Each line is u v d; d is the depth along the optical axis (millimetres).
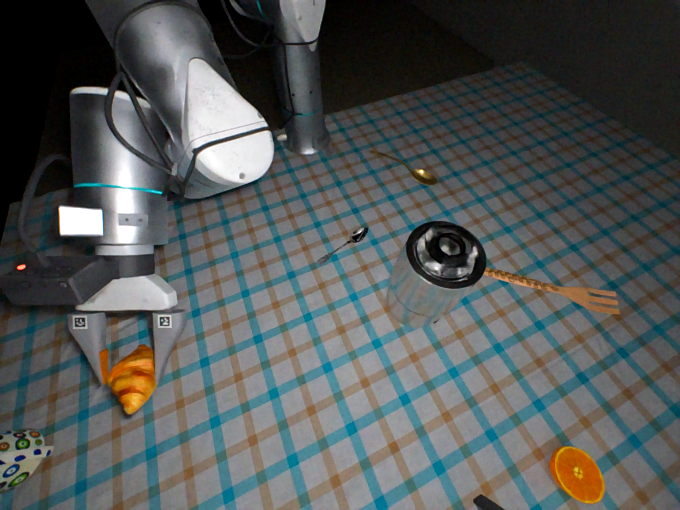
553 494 429
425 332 561
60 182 1986
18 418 489
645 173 789
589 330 560
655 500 424
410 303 447
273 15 563
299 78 663
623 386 507
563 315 577
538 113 941
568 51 2206
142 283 355
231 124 293
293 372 525
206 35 288
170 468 451
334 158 833
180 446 466
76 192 318
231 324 573
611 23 1916
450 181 779
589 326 564
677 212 715
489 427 476
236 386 513
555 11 2191
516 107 960
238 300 601
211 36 298
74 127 311
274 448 463
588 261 642
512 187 765
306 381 516
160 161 361
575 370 521
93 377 523
